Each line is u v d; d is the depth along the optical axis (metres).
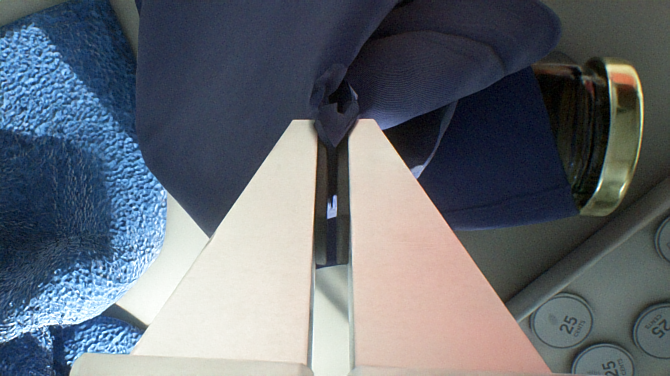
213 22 0.270
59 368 0.368
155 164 0.299
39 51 0.346
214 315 0.108
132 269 0.343
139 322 0.377
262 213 0.131
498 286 0.340
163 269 0.368
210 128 0.238
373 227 0.124
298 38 0.193
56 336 0.372
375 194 0.133
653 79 0.308
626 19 0.304
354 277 0.113
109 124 0.347
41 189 0.358
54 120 0.354
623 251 0.324
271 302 0.110
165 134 0.285
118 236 0.341
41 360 0.350
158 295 0.372
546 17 0.218
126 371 0.095
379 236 0.122
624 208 0.322
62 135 0.354
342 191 0.140
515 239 0.334
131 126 0.346
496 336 0.100
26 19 0.344
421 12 0.211
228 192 0.223
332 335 0.361
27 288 0.336
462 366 0.096
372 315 0.105
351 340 0.115
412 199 0.131
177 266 0.366
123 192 0.345
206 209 0.254
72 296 0.336
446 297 0.108
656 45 0.305
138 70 0.316
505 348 0.098
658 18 0.302
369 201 0.131
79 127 0.351
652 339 0.328
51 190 0.358
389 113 0.174
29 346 0.353
